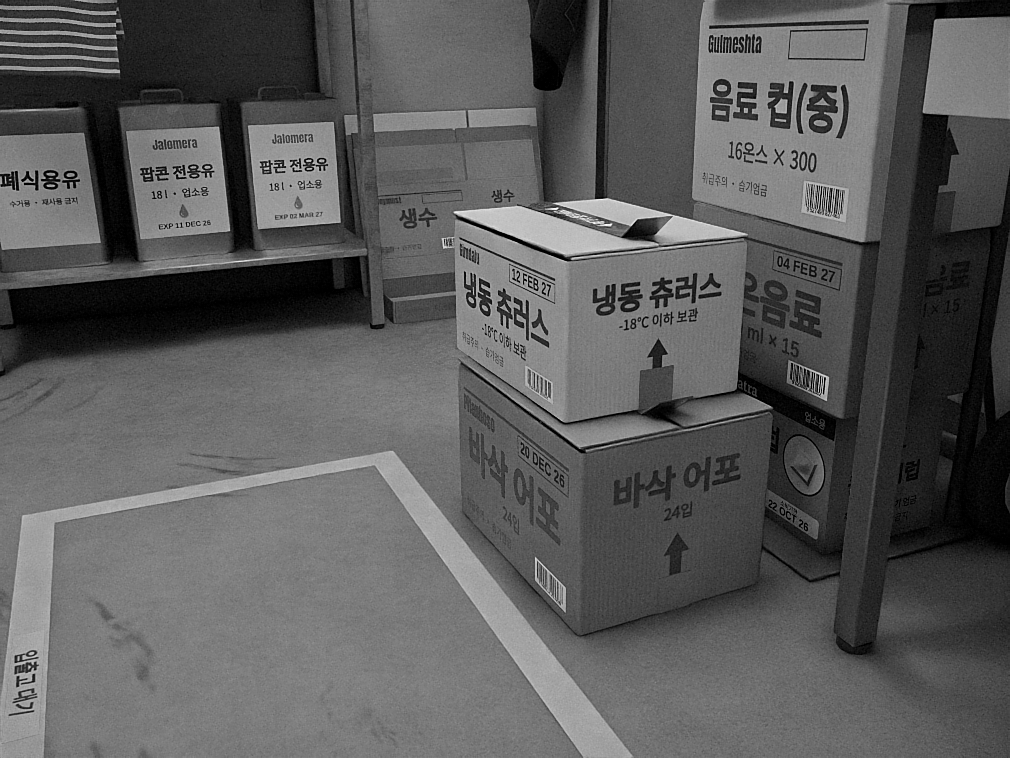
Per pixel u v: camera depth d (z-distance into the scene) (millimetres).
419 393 1908
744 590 1212
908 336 961
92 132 2082
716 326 1152
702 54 1335
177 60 2386
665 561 1144
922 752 934
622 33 2344
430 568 1272
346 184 2647
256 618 1165
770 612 1165
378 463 1590
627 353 1107
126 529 1384
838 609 1088
